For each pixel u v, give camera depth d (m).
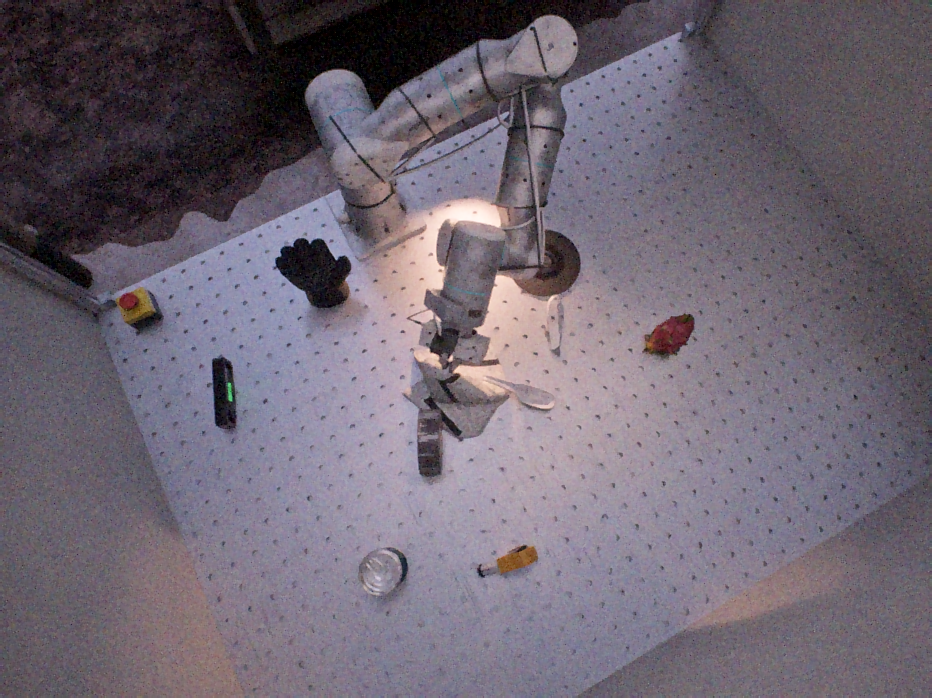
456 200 1.559
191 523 1.338
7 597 0.791
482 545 1.330
